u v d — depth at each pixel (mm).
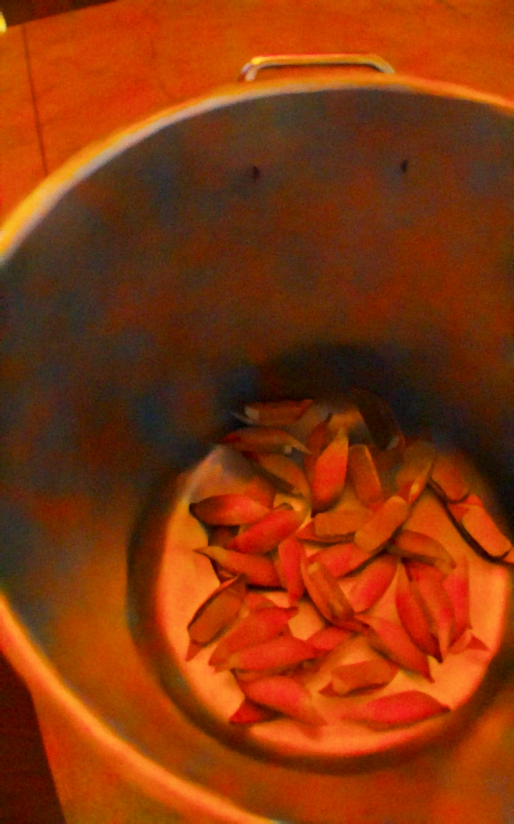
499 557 499
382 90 319
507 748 280
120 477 442
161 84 1025
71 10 1290
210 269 407
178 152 316
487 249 390
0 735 364
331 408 606
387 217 401
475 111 314
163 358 436
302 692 425
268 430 552
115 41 1158
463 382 505
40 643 154
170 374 458
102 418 386
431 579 461
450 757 344
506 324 425
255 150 343
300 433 603
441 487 543
